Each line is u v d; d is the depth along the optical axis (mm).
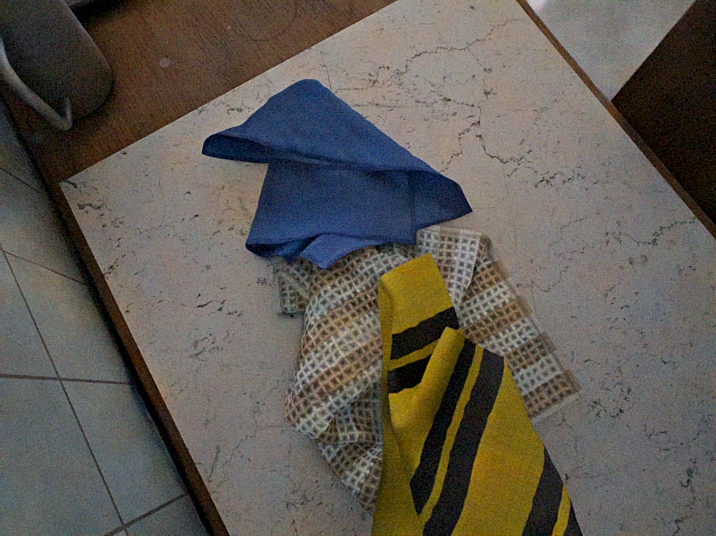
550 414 384
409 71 460
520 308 401
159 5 488
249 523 371
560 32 1396
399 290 361
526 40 465
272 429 387
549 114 446
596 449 376
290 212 425
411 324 358
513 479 357
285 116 435
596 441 378
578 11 1411
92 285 432
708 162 432
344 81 460
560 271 411
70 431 283
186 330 407
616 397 385
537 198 427
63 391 299
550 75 455
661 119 452
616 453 375
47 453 254
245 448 384
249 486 377
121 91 466
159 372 400
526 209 424
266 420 388
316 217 421
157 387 398
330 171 428
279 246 414
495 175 433
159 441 386
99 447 302
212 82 465
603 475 372
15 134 459
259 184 437
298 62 466
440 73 459
